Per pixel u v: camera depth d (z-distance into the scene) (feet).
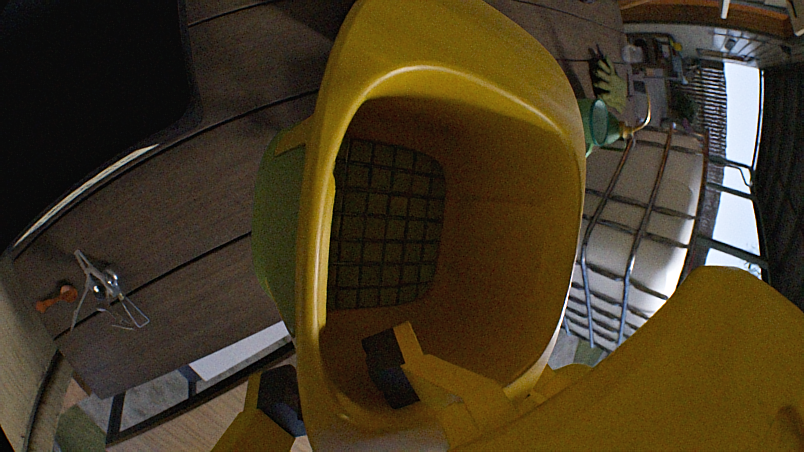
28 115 0.247
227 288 0.953
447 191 0.494
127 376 0.710
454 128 0.361
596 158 4.133
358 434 0.188
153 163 0.708
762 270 5.266
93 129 0.465
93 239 0.598
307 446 1.754
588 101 1.421
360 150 0.403
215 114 0.797
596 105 1.507
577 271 3.854
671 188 2.901
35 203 0.336
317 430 0.168
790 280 2.712
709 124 13.640
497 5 1.291
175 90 0.618
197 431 1.234
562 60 1.703
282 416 0.207
